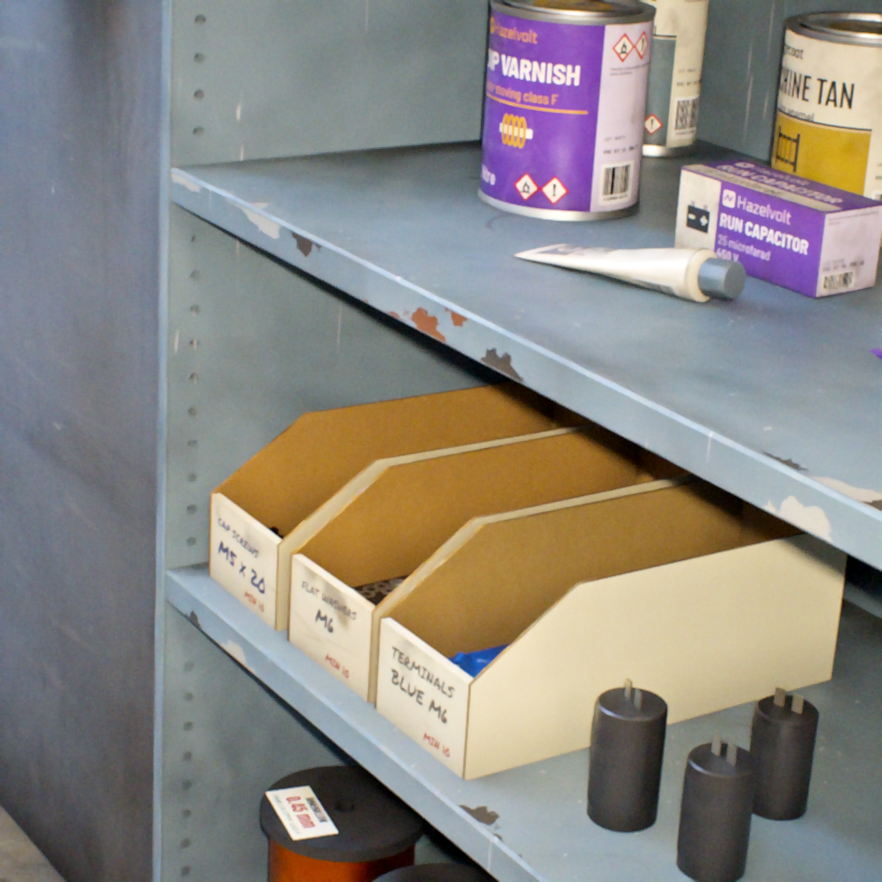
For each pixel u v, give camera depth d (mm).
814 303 1227
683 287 1203
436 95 1555
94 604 2906
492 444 1518
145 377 2658
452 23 1543
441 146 1559
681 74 1544
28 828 3257
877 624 1537
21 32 2827
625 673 1336
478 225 1350
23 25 2818
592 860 1212
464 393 1619
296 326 1553
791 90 1353
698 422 1022
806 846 1240
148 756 2826
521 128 1362
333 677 1408
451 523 1503
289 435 1545
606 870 1203
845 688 1436
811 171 1351
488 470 1507
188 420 1528
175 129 1447
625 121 1366
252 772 1665
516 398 1648
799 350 1140
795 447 997
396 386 1621
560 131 1354
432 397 1604
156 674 1594
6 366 3050
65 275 2823
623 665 1333
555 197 1369
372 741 1332
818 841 1246
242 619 1484
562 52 1337
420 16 1526
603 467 1570
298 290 1544
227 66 1453
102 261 2716
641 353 1119
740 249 1276
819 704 1412
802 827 1260
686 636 1356
